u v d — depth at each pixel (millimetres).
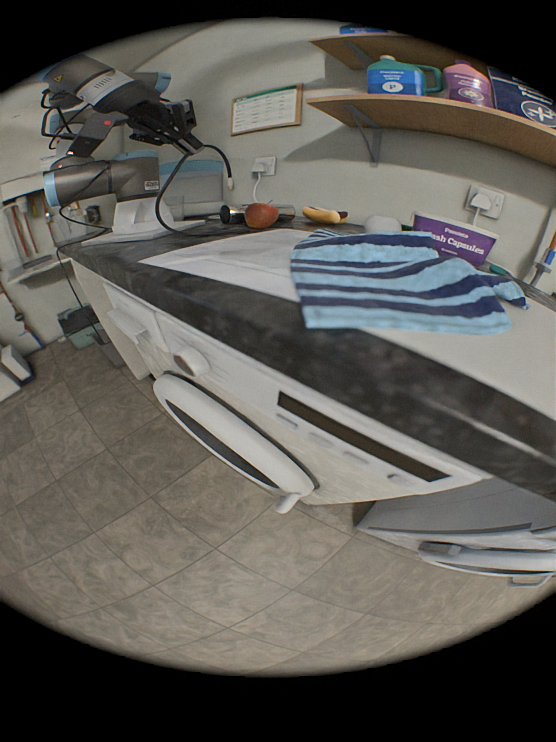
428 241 186
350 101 191
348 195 534
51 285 1179
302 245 228
